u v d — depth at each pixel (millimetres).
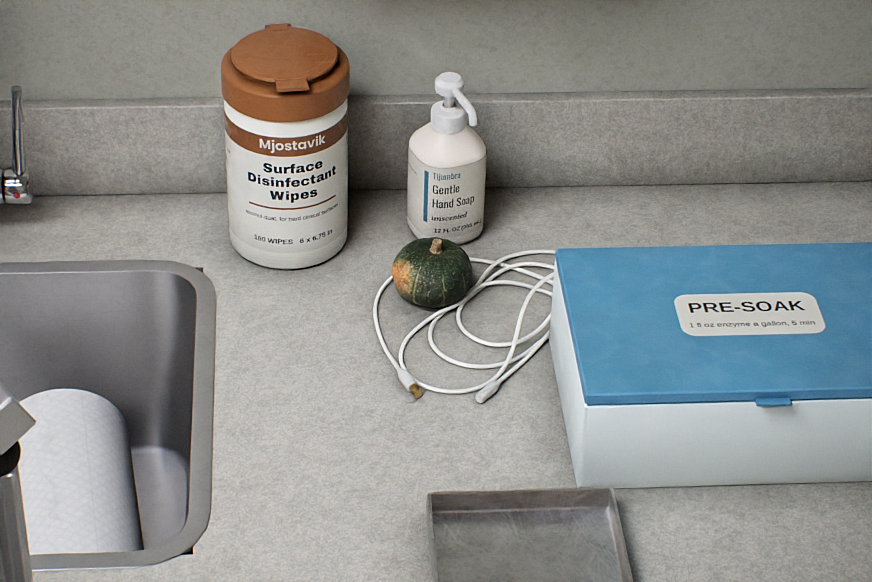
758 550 1579
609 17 1899
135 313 1881
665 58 1930
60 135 1912
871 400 1595
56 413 1816
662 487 1635
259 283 1846
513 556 1563
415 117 1928
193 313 1854
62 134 1912
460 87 1822
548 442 1677
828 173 2001
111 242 1893
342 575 1545
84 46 1878
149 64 1894
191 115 1909
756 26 1916
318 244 1854
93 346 1898
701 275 1703
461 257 1811
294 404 1708
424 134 1857
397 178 1968
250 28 1879
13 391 1919
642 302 1670
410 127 1935
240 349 1767
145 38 1877
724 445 1612
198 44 1885
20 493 1115
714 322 1651
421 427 1688
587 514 1604
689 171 1988
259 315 1807
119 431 1843
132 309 1878
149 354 1907
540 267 1878
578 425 1614
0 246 1883
